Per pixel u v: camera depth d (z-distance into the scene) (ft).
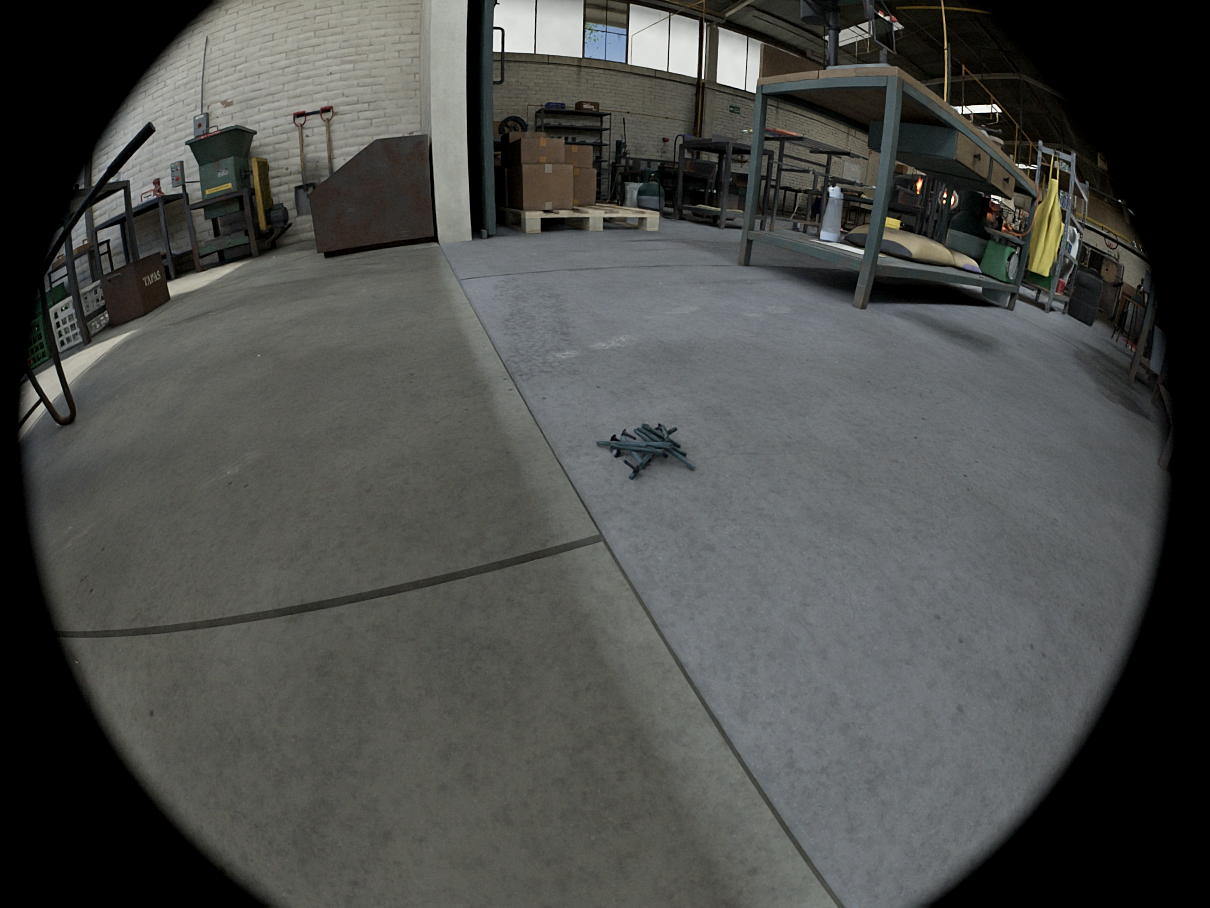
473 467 1.685
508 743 0.814
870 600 1.138
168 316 4.362
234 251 10.297
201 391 2.253
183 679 0.758
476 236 8.376
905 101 3.562
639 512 1.493
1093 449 1.912
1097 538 1.207
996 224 14.807
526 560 1.315
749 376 2.514
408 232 7.449
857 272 6.926
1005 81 19.483
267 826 0.522
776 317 3.682
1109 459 1.798
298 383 2.330
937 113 3.273
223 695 0.765
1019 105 22.390
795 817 0.646
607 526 1.431
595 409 2.108
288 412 2.024
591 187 10.652
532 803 0.700
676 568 1.279
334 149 10.216
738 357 2.770
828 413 2.156
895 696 0.859
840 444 1.896
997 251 5.882
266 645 0.928
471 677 0.950
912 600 1.119
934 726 0.761
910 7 11.677
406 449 1.773
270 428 1.883
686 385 2.370
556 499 1.541
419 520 1.415
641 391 2.288
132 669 0.706
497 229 9.539
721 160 12.901
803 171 8.924
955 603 1.084
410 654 0.985
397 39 9.059
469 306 3.656
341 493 1.506
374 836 0.584
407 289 4.312
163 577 1.027
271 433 1.843
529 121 24.467
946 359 3.134
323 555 1.238
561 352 2.731
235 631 0.939
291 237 10.992
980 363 3.166
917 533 1.374
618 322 3.296
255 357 2.735
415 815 0.644
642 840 0.636
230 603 1.015
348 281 4.907
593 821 0.672
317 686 0.862
